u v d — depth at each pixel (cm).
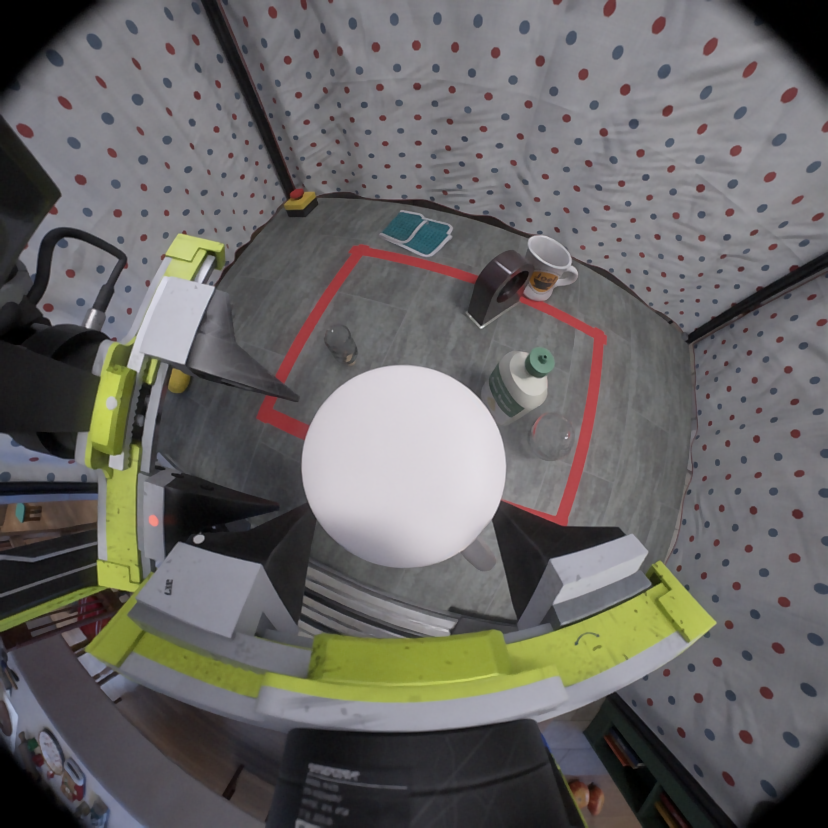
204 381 48.1
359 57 18.8
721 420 35.8
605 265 51.4
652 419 45.2
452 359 47.8
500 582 40.2
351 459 10.5
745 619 15.8
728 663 14.9
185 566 5.2
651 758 41.5
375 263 52.6
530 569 7.8
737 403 31.3
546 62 15.1
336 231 55.4
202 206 36.1
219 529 36.2
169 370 9.2
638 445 44.2
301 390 47.1
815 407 14.8
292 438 45.5
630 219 34.2
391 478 10.4
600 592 5.9
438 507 10.2
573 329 49.2
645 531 40.5
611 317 50.1
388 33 15.5
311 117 32.6
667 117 13.7
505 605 39.2
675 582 5.1
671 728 15.4
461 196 50.8
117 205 19.0
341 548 41.8
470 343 48.4
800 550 12.9
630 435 44.7
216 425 46.1
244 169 38.0
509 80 19.2
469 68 18.9
